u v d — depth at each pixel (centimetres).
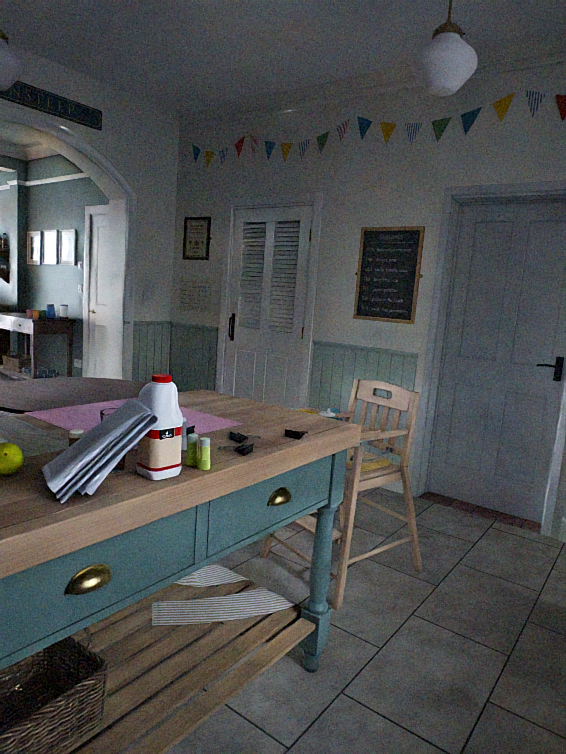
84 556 97.1
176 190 481.2
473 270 342.4
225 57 348.5
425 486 370.8
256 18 295.3
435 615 223.4
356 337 380.2
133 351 470.0
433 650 200.2
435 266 340.3
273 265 423.2
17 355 642.5
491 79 309.5
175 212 484.3
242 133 428.5
